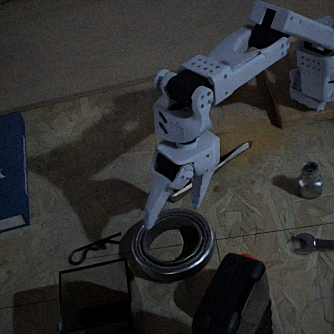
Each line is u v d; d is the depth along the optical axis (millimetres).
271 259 754
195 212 792
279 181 836
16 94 1051
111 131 964
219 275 545
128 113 986
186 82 648
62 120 1002
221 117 943
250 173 855
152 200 705
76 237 830
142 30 1118
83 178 903
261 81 984
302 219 787
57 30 1167
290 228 780
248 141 882
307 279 726
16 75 1089
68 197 883
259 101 953
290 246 762
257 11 718
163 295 745
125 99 1011
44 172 926
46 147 964
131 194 866
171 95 663
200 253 750
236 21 1088
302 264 741
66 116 1007
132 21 1144
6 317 761
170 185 687
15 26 1202
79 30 1154
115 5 1192
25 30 1186
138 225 826
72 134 974
